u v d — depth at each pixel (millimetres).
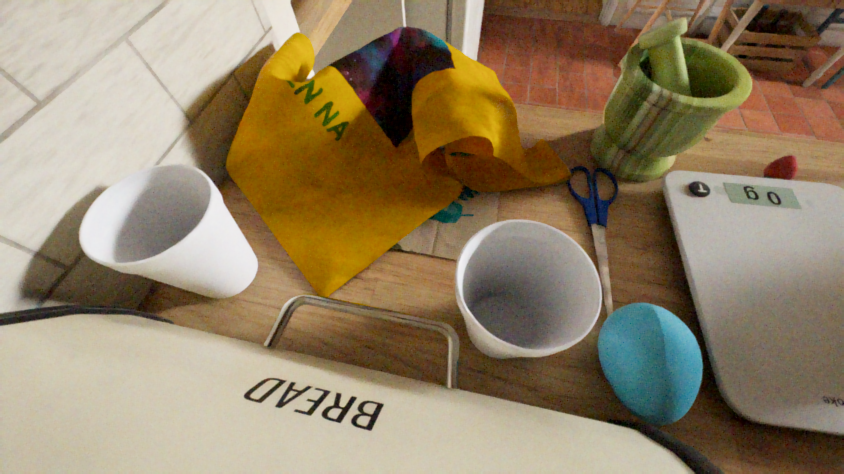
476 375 247
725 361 232
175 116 282
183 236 271
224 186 343
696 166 347
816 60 1936
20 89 187
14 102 185
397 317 212
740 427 227
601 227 308
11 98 184
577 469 130
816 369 228
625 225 311
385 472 116
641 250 298
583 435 159
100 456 108
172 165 230
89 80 218
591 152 356
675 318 215
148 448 112
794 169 313
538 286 237
